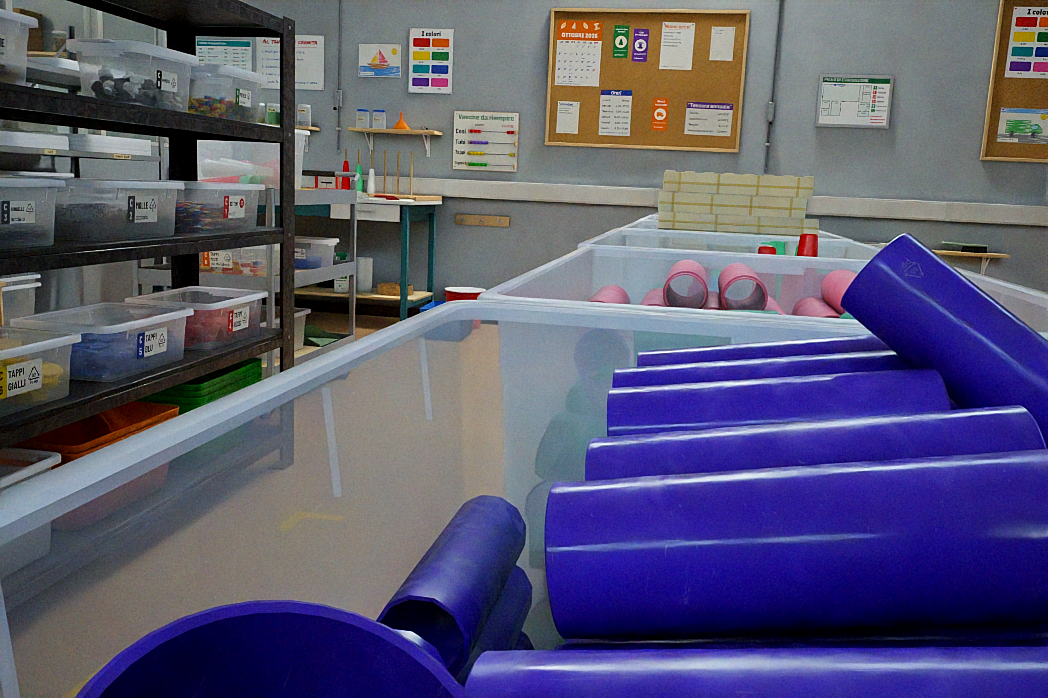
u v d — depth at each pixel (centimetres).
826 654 19.7
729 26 590.6
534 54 617.0
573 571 30.0
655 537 29.7
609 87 610.3
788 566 28.6
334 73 644.0
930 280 48.3
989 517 27.7
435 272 653.5
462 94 630.0
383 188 644.5
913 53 574.6
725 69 595.2
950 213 579.6
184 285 311.8
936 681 18.3
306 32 643.1
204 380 299.5
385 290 611.9
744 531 29.1
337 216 580.3
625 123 611.8
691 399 47.7
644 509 30.3
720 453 35.7
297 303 675.2
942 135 579.0
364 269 623.3
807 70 587.4
